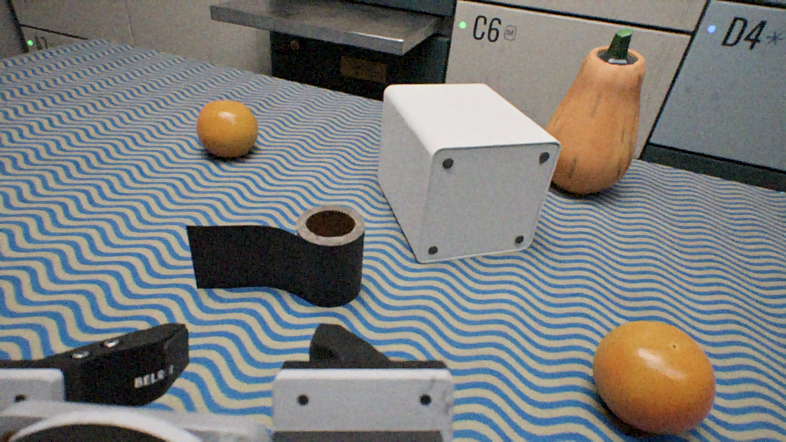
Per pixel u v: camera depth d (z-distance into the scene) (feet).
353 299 1.344
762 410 1.152
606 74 1.673
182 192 1.733
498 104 1.600
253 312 1.273
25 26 5.173
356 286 1.328
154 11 4.425
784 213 2.000
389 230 1.646
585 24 3.230
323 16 3.207
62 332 1.164
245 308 1.283
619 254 1.646
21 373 0.353
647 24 3.105
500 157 1.359
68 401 0.368
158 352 0.527
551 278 1.504
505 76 3.597
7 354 1.099
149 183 1.764
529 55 3.459
